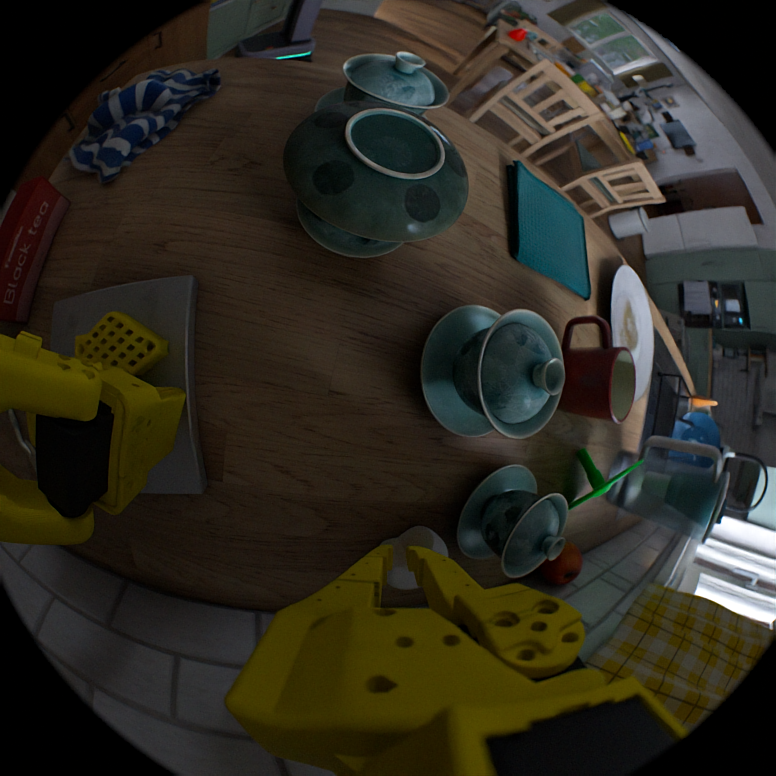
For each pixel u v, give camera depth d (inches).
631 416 17.58
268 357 7.41
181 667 3.32
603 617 9.09
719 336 62.19
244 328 7.02
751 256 33.73
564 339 11.01
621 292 14.82
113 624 2.86
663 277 84.17
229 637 5.69
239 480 7.36
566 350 11.04
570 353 10.63
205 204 5.78
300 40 18.10
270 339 7.37
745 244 34.62
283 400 7.73
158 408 3.41
